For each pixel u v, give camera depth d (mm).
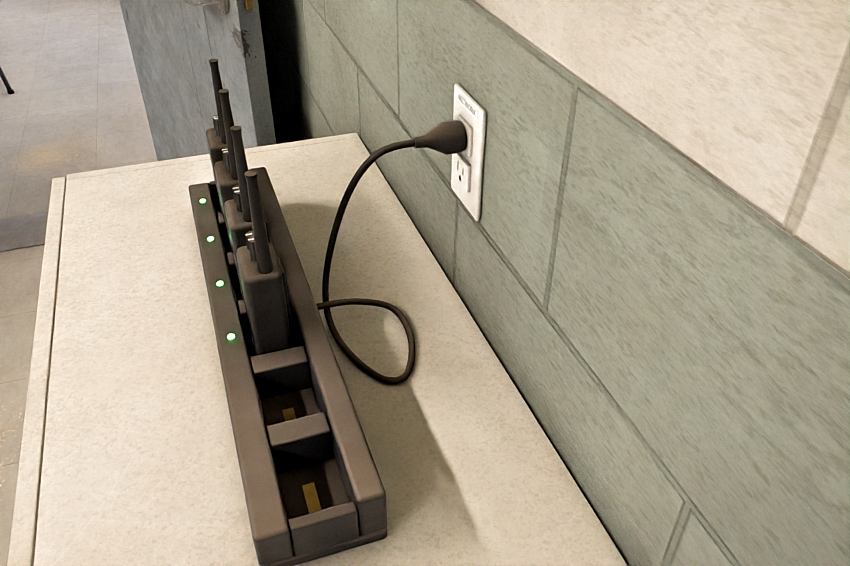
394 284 839
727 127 366
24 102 3456
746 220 366
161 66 1974
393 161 989
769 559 401
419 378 717
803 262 336
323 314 795
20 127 3238
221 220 854
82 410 681
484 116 651
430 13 739
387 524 584
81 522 585
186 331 771
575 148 514
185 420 672
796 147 327
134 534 576
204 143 1876
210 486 613
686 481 463
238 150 654
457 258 811
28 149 3068
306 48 1451
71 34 4234
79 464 631
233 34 1429
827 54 302
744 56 345
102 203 980
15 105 3428
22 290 2294
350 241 909
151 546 568
